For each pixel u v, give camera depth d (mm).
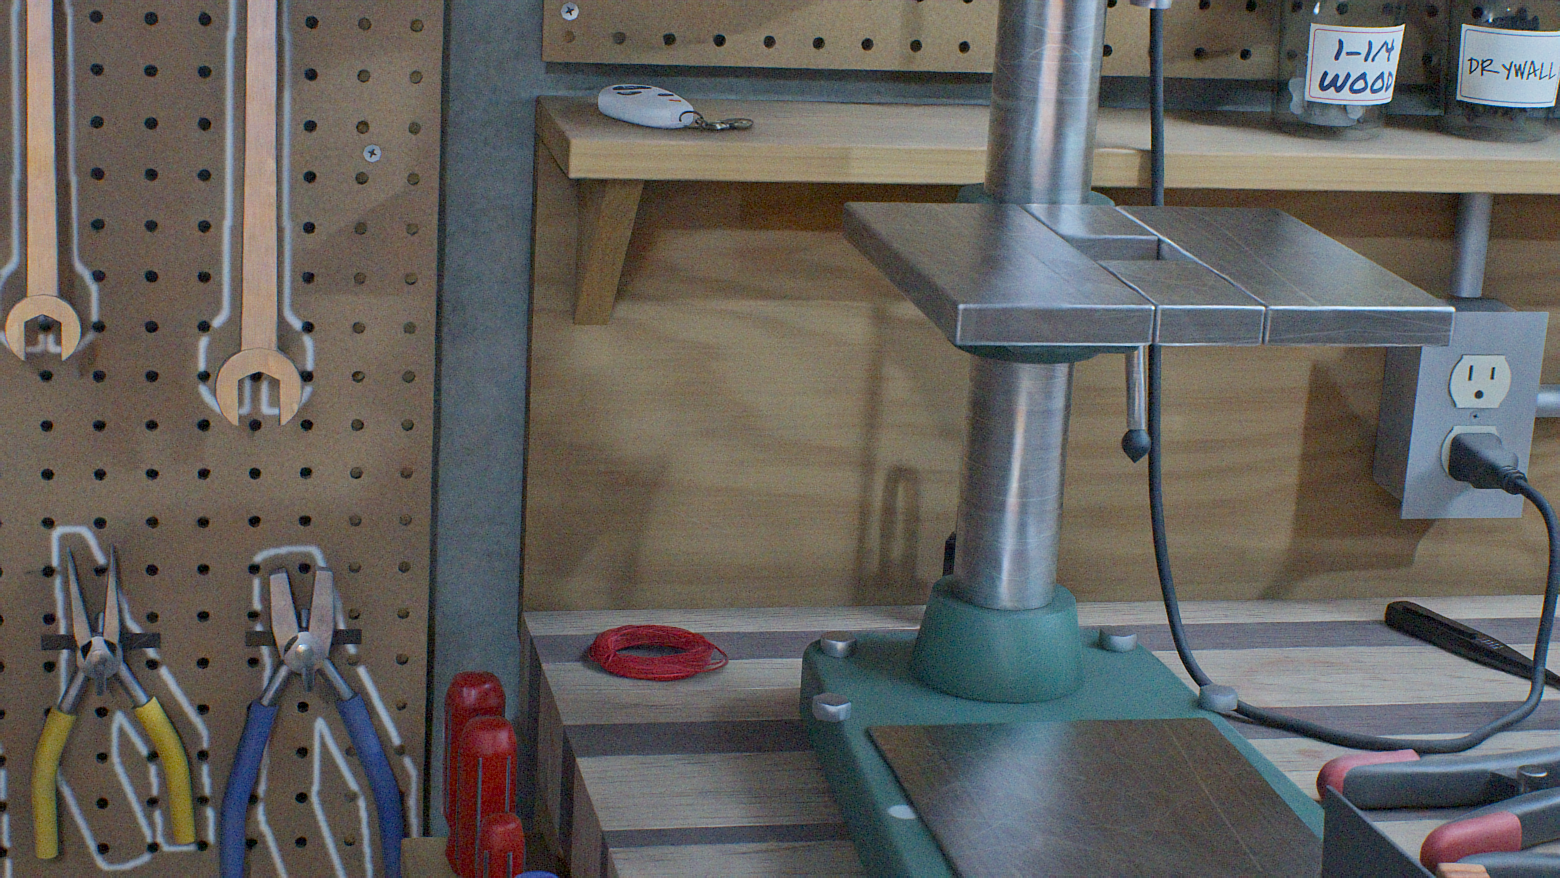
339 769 1517
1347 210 1550
